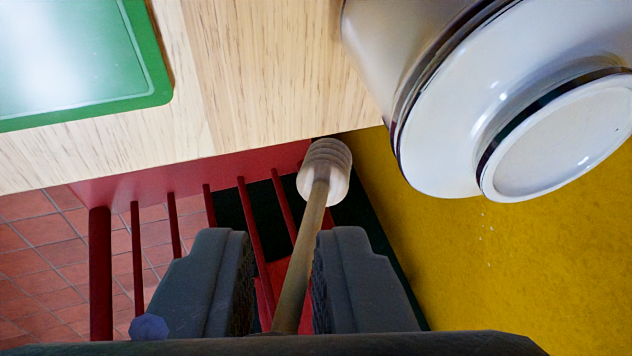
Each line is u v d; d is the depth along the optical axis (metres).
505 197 0.159
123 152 0.224
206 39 0.188
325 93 0.233
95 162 0.224
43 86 0.176
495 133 0.133
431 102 0.134
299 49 0.206
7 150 0.202
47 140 0.204
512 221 0.508
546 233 0.456
